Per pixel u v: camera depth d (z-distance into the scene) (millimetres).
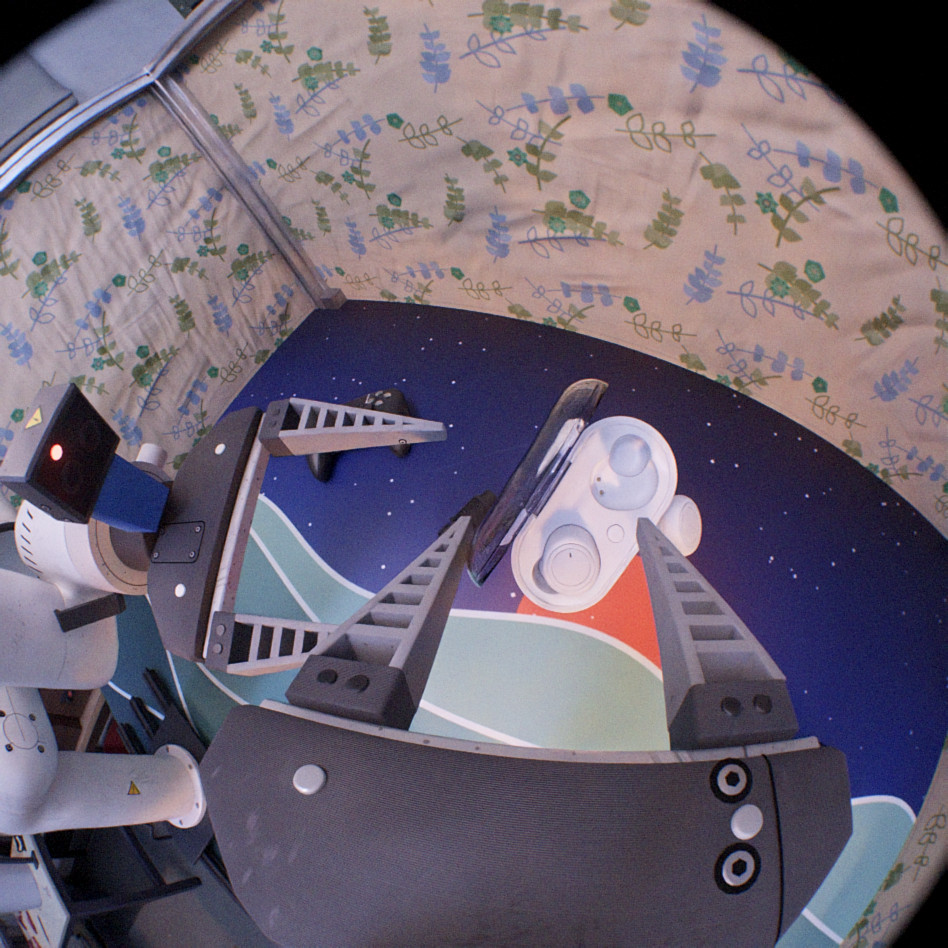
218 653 140
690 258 268
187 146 343
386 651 93
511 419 481
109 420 541
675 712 64
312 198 474
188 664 529
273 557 536
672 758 51
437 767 56
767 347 283
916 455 162
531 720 351
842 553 258
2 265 243
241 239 547
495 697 372
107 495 134
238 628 146
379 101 251
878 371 161
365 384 600
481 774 53
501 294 514
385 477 516
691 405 395
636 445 127
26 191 193
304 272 657
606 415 435
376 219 476
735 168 133
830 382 237
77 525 154
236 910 1040
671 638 75
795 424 325
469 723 371
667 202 224
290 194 478
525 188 312
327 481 550
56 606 180
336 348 670
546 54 123
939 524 158
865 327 144
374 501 508
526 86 173
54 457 98
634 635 343
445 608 110
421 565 117
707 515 349
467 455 484
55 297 352
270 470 604
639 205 250
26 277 290
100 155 246
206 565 153
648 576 102
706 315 318
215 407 709
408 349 598
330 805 53
